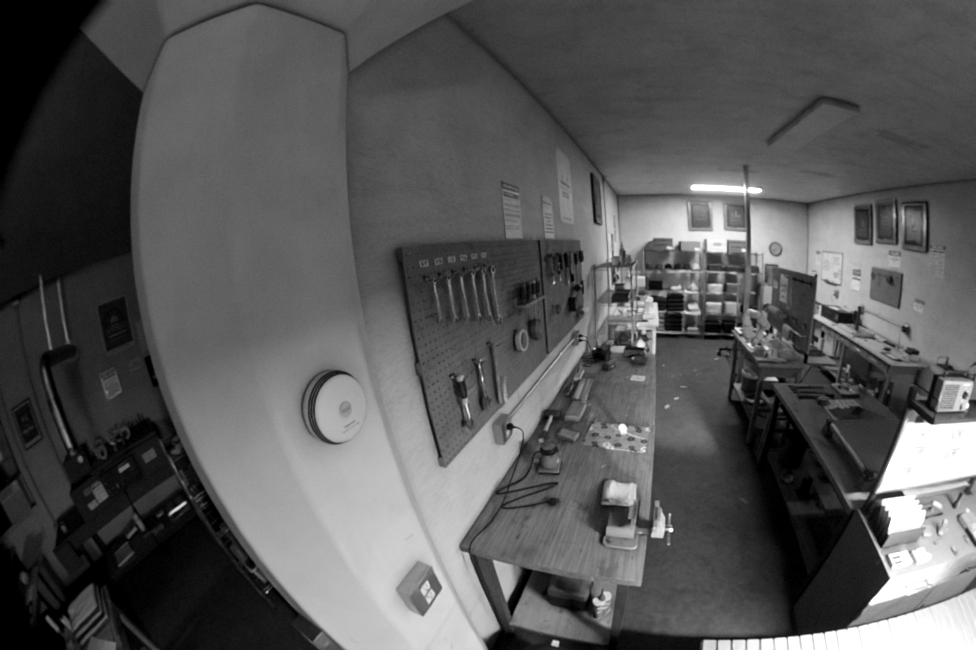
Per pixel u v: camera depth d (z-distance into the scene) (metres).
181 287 0.265
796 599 1.297
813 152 2.137
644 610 1.558
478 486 1.319
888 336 2.937
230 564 1.576
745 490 2.374
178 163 0.204
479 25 0.876
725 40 0.889
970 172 0.854
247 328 0.341
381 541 0.593
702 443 3.111
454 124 0.986
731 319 6.439
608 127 2.322
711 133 2.254
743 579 1.602
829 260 4.496
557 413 2.039
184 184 0.223
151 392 1.935
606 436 1.828
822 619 0.919
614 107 1.892
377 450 0.607
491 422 1.430
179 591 1.087
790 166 2.803
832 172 2.581
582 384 2.487
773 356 2.768
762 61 0.978
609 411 2.107
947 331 1.760
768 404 3.274
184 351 0.288
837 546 1.032
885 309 2.976
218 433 0.339
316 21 0.274
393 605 0.594
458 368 1.122
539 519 1.277
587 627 1.344
